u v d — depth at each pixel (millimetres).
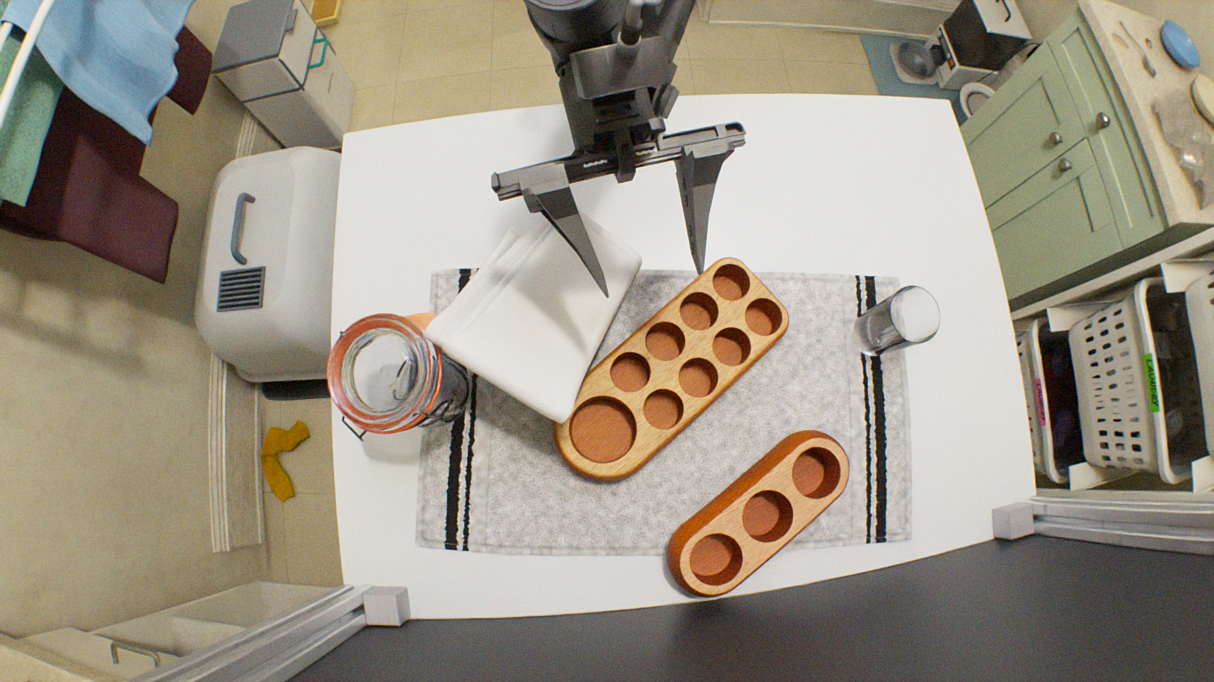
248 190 1036
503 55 1604
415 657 427
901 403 596
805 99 682
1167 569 298
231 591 1083
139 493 882
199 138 1138
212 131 1191
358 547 563
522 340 459
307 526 1312
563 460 582
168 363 1029
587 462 537
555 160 354
